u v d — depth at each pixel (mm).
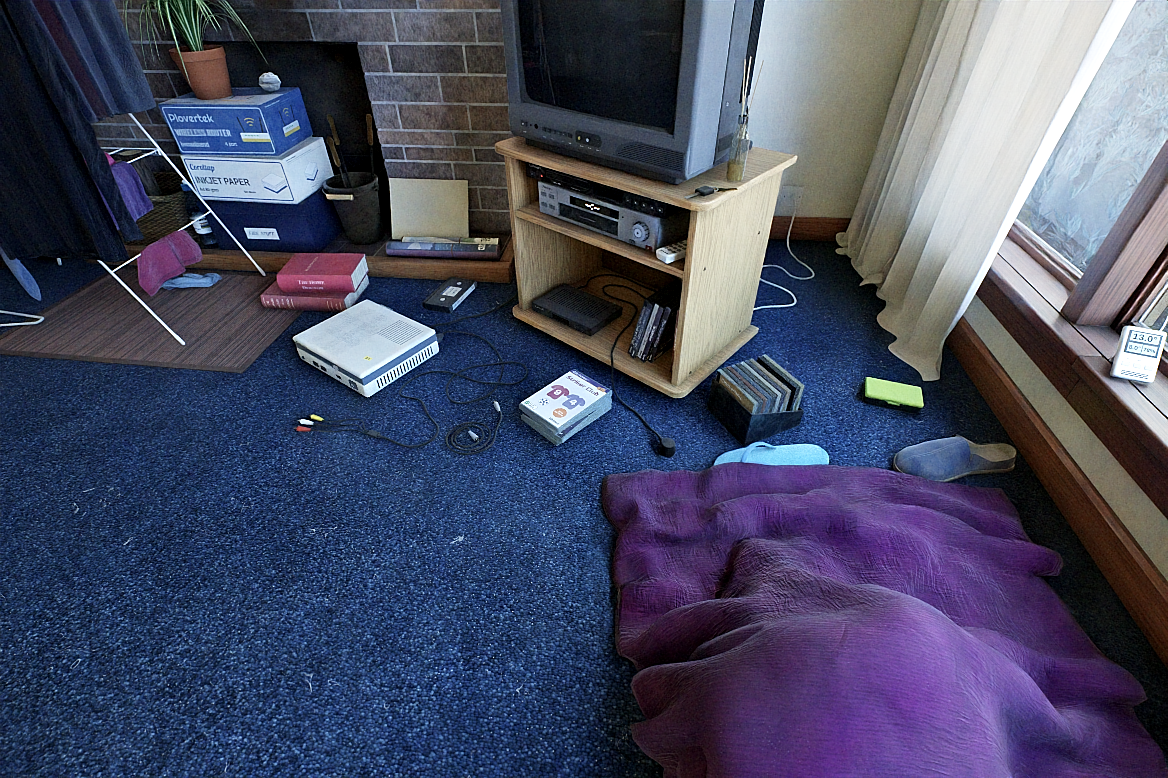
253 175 1852
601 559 1083
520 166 1430
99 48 1453
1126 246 1064
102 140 2101
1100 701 846
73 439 1360
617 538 1095
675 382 1379
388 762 821
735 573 1002
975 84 1395
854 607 740
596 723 859
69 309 1835
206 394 1488
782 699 640
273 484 1241
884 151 1867
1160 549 952
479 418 1403
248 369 1573
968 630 853
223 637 971
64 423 1405
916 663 651
